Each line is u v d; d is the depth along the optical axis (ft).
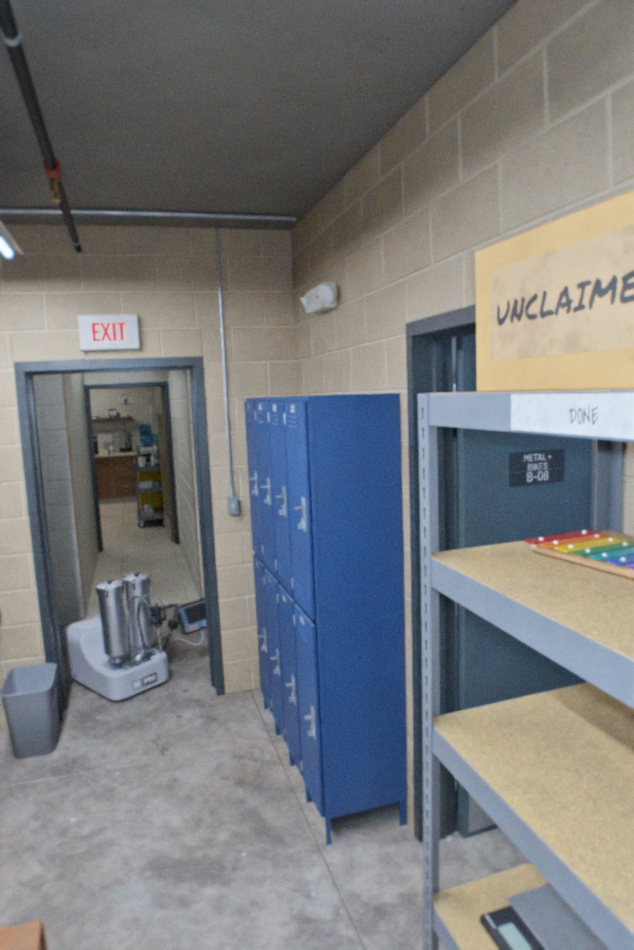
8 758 10.385
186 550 22.440
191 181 8.900
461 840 8.109
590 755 3.581
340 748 8.026
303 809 8.907
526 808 3.150
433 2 4.841
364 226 8.348
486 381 3.427
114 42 5.213
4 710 10.209
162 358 11.437
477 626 7.767
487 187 5.512
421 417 3.809
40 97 6.100
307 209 10.562
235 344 11.827
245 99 6.444
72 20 4.841
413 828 8.313
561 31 4.402
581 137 4.322
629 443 4.169
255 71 5.867
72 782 9.688
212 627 12.327
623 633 2.539
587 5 4.113
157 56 5.493
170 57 5.525
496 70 5.211
